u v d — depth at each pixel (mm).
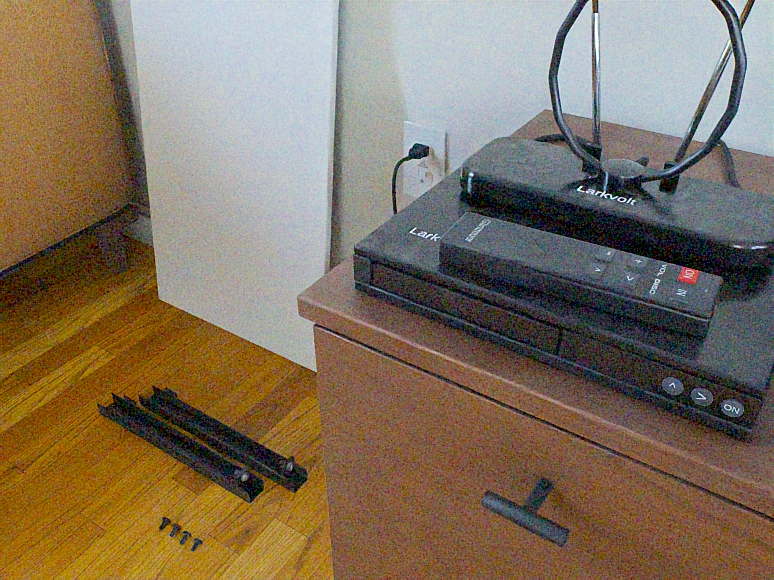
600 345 420
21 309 1357
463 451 502
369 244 497
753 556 403
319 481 1013
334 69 961
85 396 1159
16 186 1138
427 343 474
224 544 929
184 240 1265
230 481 1014
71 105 1180
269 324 1221
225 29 1032
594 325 420
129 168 1340
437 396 489
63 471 1031
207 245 1235
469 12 885
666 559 442
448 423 497
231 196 1155
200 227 1228
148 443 1074
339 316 504
